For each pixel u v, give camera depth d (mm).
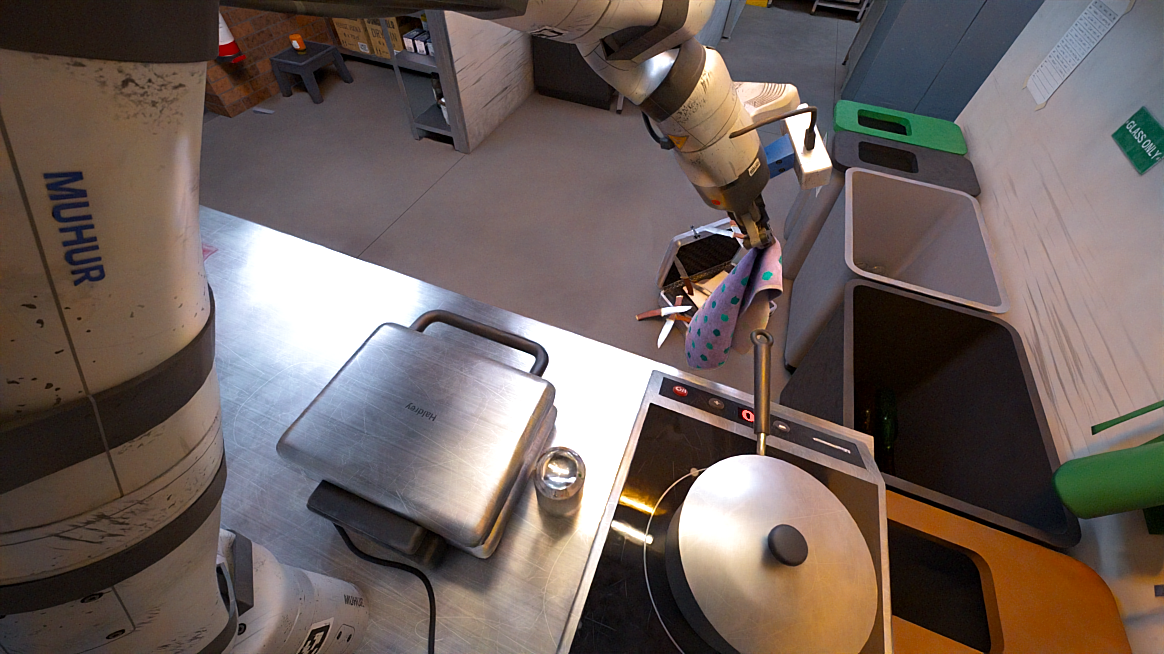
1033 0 2383
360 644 500
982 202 1565
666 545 477
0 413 110
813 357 1363
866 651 436
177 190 114
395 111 3014
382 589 534
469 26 2340
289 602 368
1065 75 1358
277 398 685
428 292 835
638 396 715
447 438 534
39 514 134
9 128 81
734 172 400
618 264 2169
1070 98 1308
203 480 187
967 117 1864
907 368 1371
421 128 2718
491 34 2549
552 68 3001
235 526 570
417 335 631
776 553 372
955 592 1046
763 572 383
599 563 475
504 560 559
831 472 549
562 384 723
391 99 3117
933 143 1754
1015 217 1373
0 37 73
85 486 138
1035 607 759
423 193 2457
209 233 910
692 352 734
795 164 414
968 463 1116
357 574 543
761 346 534
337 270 861
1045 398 1062
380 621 514
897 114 1898
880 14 3046
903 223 1659
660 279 1909
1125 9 1211
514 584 543
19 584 148
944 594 1075
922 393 1385
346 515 498
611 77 326
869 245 1769
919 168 1632
